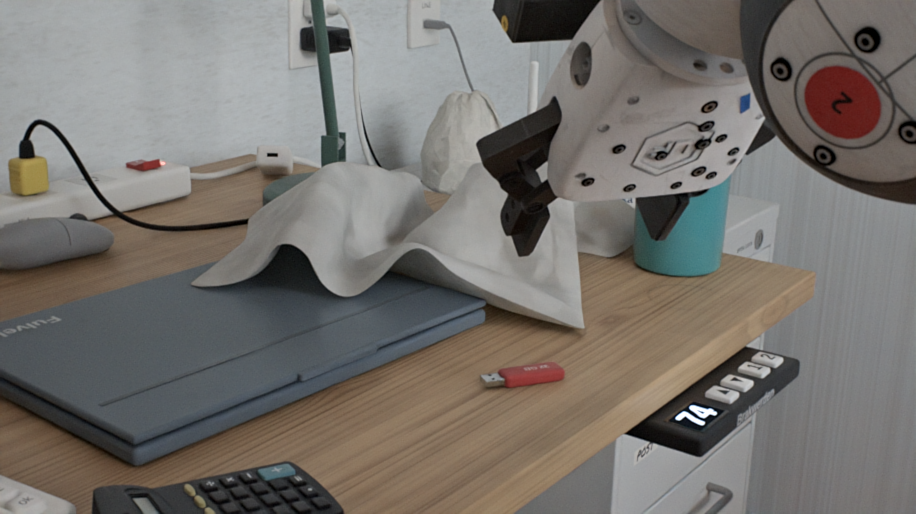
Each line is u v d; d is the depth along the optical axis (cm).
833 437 184.2
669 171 58.8
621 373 84.1
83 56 129.3
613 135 55.1
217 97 146.1
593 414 77.7
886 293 174.3
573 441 74.5
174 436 70.6
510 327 92.1
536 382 81.7
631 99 53.2
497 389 81.1
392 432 74.5
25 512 60.8
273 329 84.6
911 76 33.5
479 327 92.0
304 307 89.0
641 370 84.7
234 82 147.9
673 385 85.6
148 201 121.2
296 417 76.3
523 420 76.6
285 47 153.9
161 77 138.5
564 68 56.0
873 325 176.5
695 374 88.6
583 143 55.4
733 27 48.2
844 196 174.7
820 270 179.4
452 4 180.9
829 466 185.7
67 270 102.6
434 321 87.2
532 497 71.6
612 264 107.6
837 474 185.2
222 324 85.3
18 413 75.9
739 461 167.9
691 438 81.3
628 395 80.6
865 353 178.2
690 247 103.3
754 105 56.2
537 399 79.7
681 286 102.2
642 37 52.0
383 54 170.0
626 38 52.4
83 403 72.4
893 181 36.2
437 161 155.1
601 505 137.0
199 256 107.1
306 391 78.3
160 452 69.9
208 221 117.7
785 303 101.7
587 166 56.7
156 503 62.1
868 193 37.9
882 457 180.3
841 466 184.6
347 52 163.8
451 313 88.7
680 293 100.5
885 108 34.4
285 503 63.6
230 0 144.8
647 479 142.8
